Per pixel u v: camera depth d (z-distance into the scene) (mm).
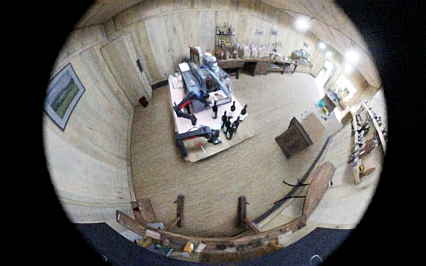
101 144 899
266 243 360
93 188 440
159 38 1726
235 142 1160
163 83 2922
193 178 1544
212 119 1334
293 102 2738
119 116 1609
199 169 1636
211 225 1101
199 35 2122
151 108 2405
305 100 2910
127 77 1684
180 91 1665
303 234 302
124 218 392
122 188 1015
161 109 2379
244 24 2109
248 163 1702
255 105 2518
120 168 1197
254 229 674
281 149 1840
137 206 1043
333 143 1371
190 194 1389
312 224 330
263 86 3074
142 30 1293
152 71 2415
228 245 389
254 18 1925
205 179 1544
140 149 1761
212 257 560
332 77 3269
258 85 3081
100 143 880
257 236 417
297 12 972
